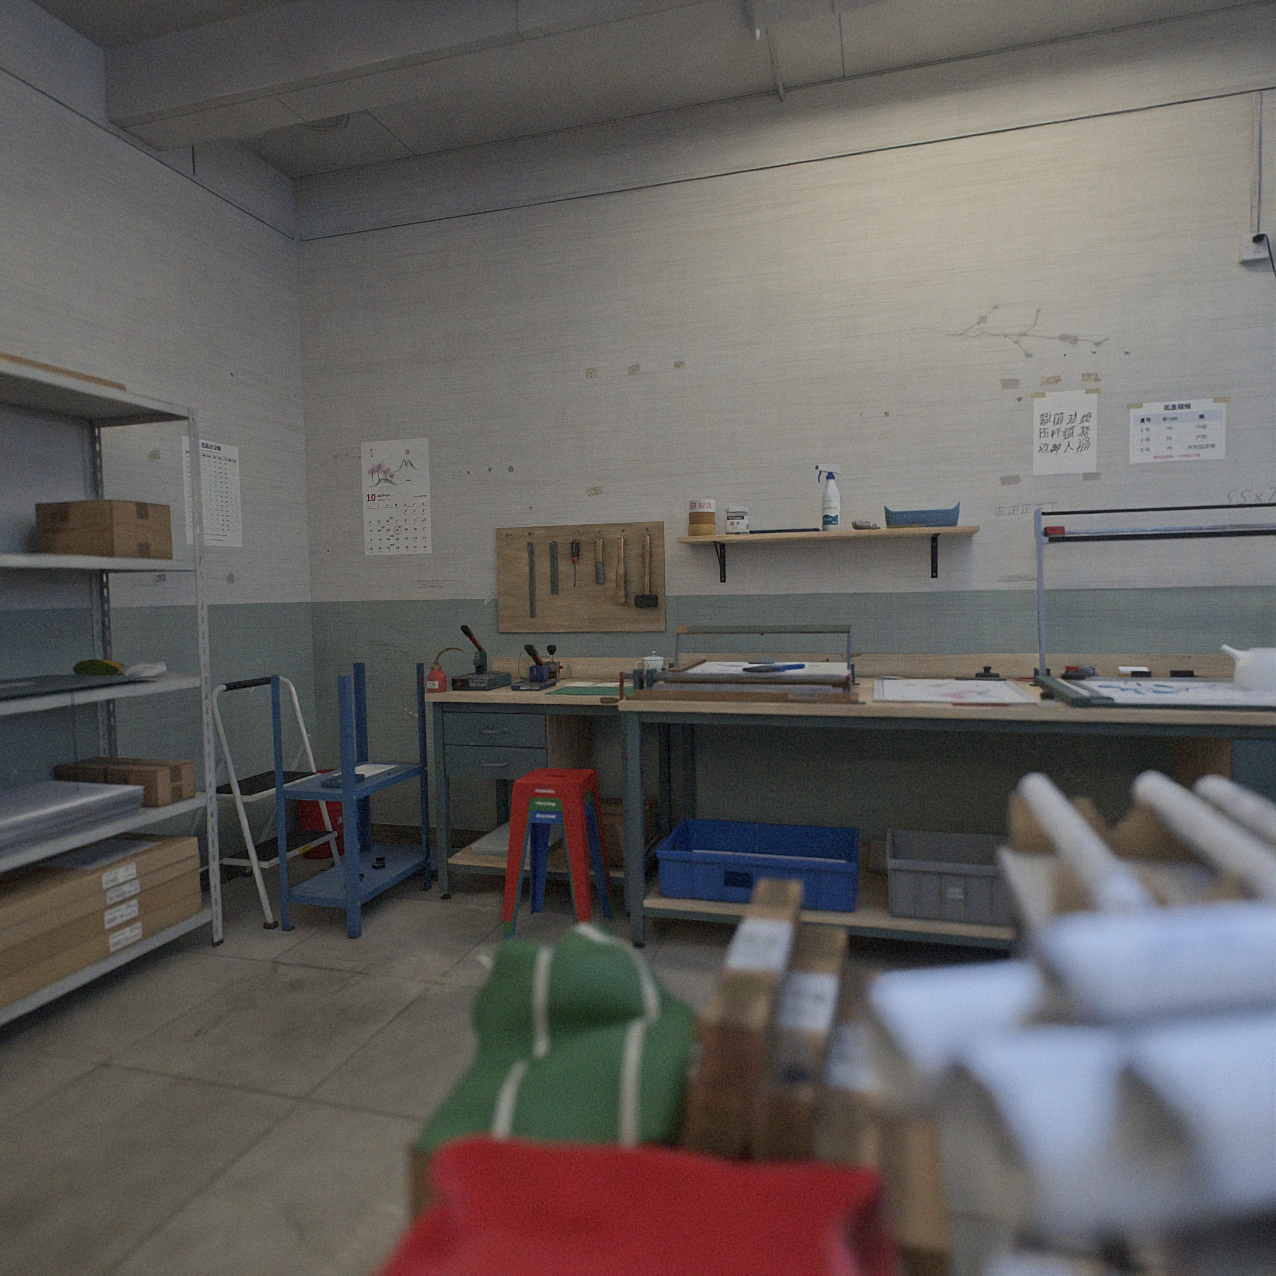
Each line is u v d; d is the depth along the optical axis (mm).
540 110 3344
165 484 3176
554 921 2983
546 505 3625
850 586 3292
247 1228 1560
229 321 3491
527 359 3611
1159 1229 549
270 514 3722
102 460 2872
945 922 2512
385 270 3774
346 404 3870
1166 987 587
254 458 3628
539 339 3590
